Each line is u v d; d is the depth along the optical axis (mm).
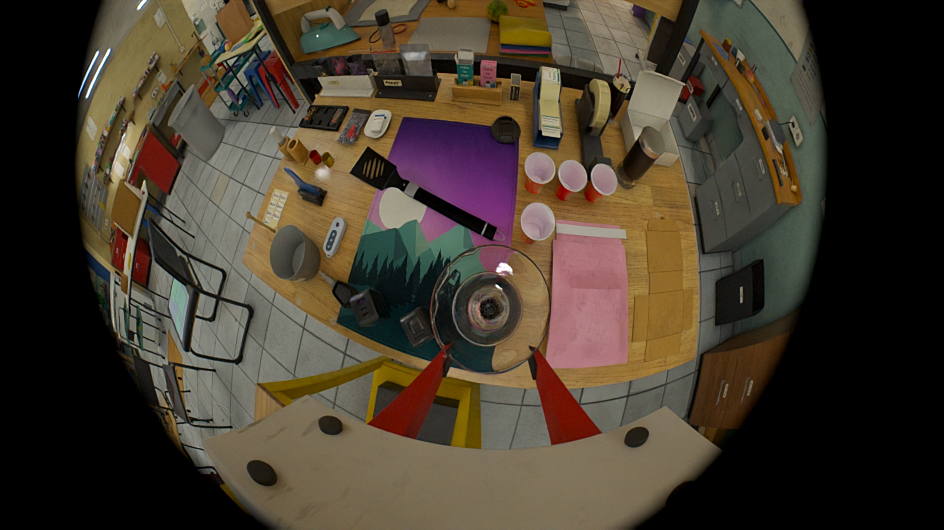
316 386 360
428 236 372
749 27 470
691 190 1046
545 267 325
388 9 875
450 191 409
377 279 341
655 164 379
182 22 1585
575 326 241
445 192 409
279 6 552
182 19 1563
